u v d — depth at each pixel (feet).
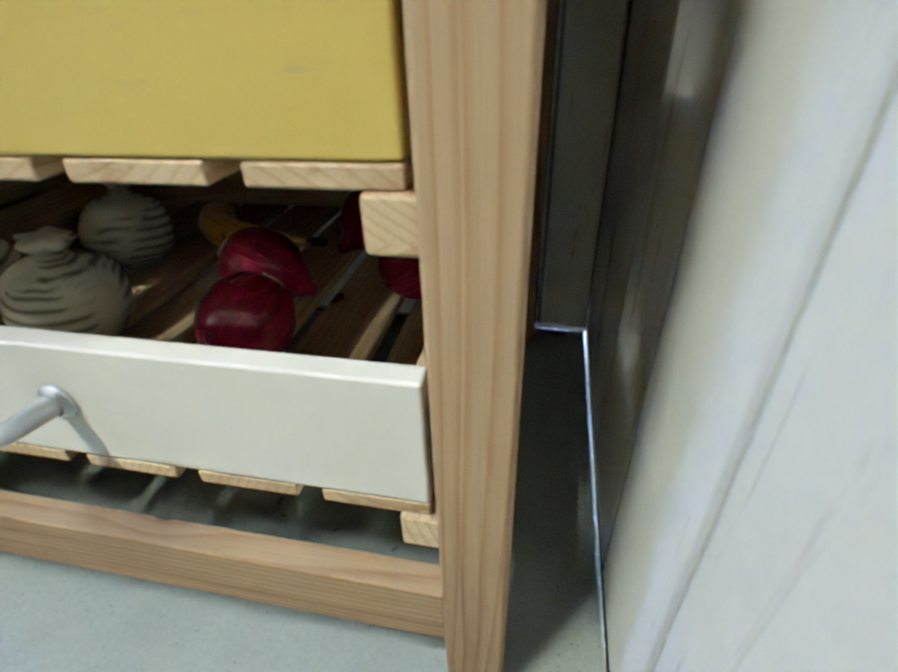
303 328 2.384
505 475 0.703
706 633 0.562
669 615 0.712
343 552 1.029
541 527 1.435
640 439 0.979
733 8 0.645
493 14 0.410
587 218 2.013
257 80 0.499
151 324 1.319
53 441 0.931
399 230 0.546
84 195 1.875
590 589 1.279
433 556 1.371
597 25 1.659
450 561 0.844
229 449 0.836
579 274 2.150
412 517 0.827
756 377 0.490
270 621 1.239
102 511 1.136
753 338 0.503
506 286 0.542
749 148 0.553
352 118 0.500
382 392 0.696
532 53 0.420
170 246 1.618
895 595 0.286
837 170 0.380
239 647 1.191
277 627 1.226
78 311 1.119
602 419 1.553
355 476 0.808
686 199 0.790
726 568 0.522
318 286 1.469
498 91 0.440
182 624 1.240
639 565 0.904
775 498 0.432
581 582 1.295
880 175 0.329
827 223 0.393
